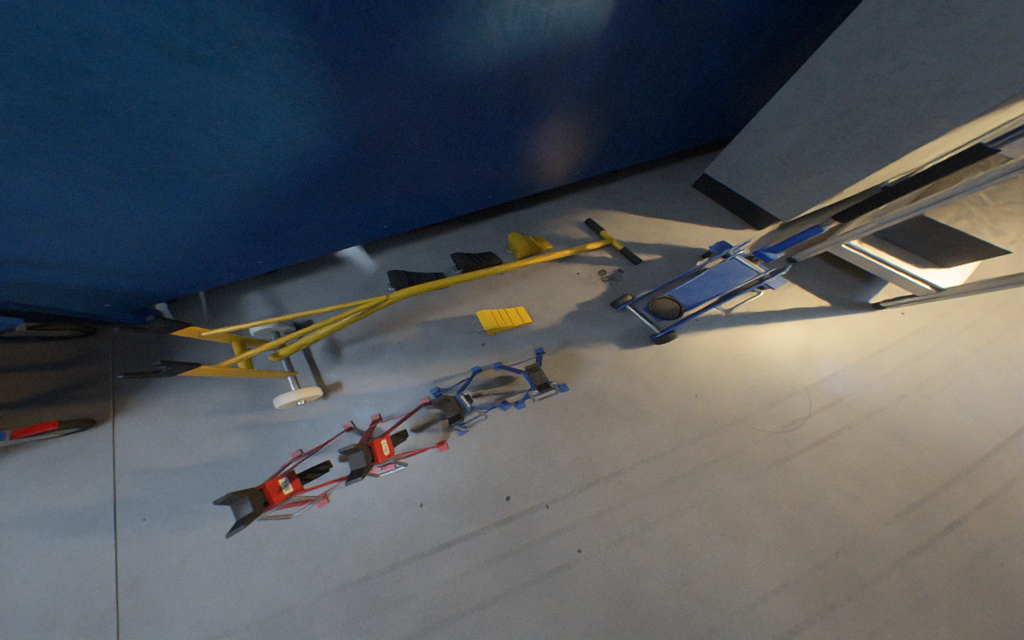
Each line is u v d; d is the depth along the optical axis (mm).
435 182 681
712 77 740
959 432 658
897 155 624
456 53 446
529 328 769
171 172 436
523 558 530
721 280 685
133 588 499
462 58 456
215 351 717
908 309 825
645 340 758
